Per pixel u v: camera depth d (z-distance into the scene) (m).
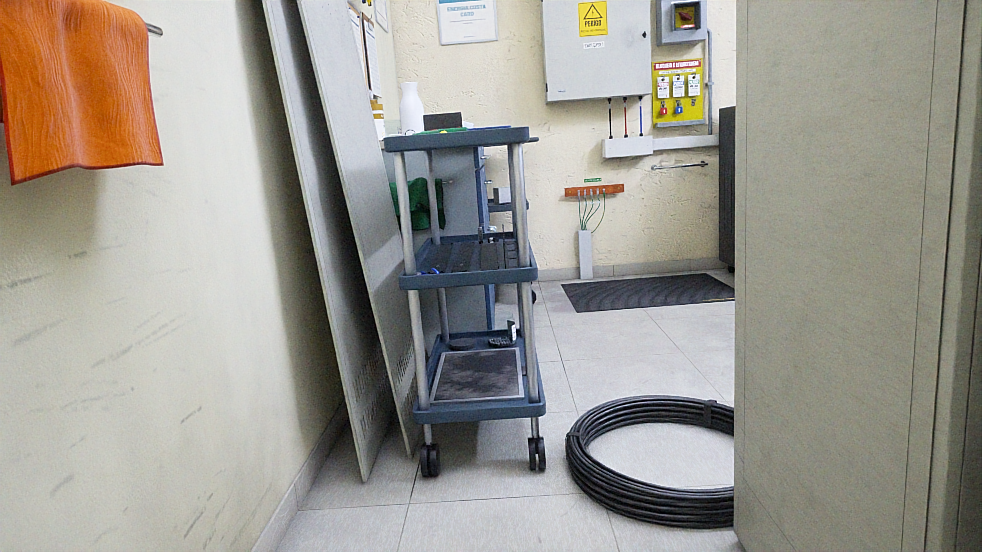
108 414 0.813
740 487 1.163
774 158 0.921
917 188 0.609
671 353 2.305
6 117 0.589
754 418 1.070
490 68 3.445
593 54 3.262
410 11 3.389
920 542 0.644
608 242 3.634
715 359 2.211
